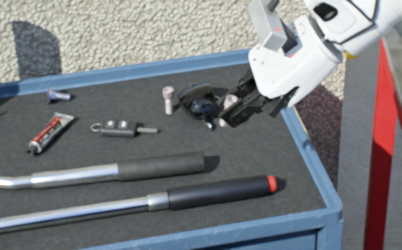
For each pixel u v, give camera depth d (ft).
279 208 5.392
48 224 5.260
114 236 5.256
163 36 6.500
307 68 4.633
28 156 5.776
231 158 5.721
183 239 5.148
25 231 5.300
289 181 5.558
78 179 5.519
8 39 6.284
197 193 5.348
